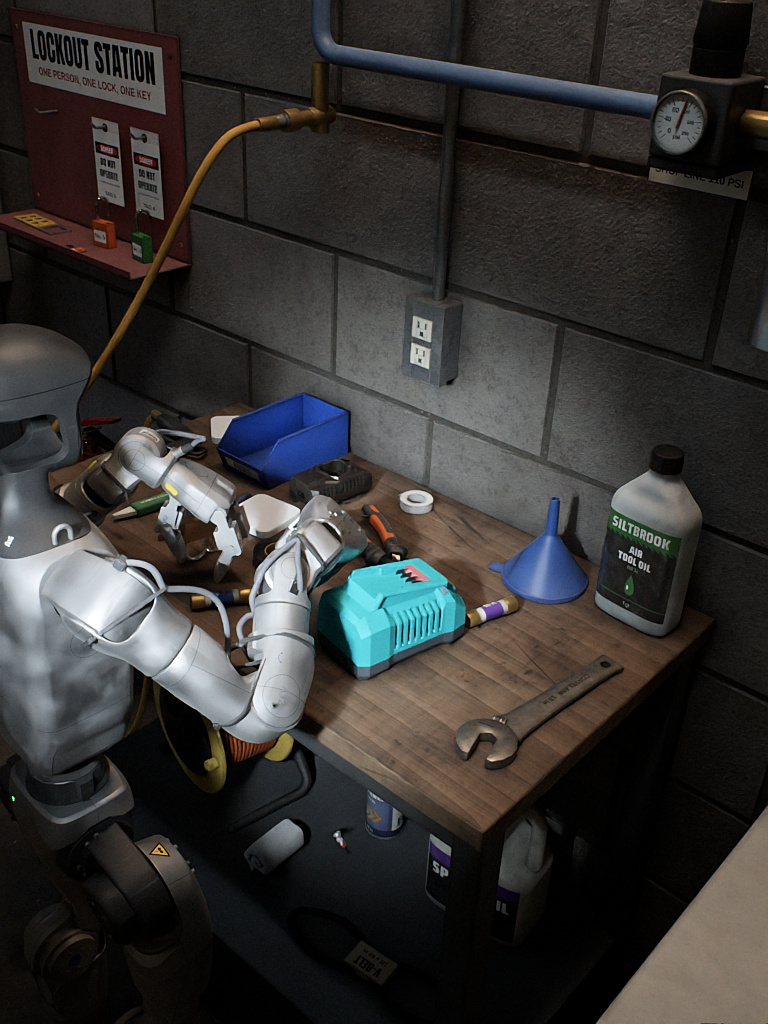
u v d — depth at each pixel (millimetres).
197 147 1697
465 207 1384
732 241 1161
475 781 1077
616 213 1240
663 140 1054
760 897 1189
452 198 1393
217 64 1599
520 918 1546
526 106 1269
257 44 1528
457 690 1200
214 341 1850
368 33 1388
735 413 1229
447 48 1315
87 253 1841
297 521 1292
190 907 1241
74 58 1821
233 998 1844
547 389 1400
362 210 1506
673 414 1285
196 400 1953
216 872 1681
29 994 1835
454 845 1091
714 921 1158
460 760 1103
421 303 1433
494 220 1360
